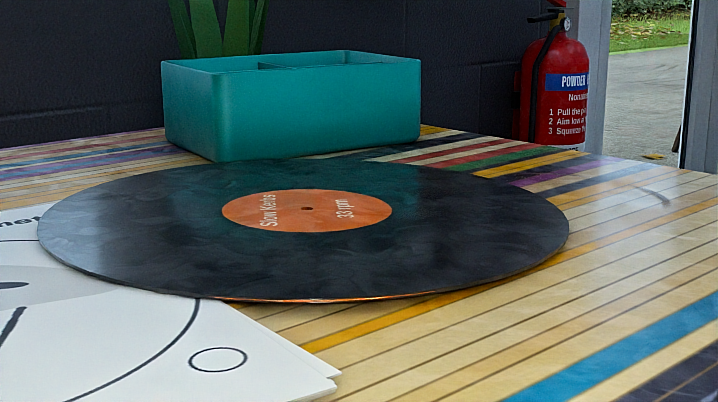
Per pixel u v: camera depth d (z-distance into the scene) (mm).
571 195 558
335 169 616
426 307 372
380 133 712
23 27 1238
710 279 403
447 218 489
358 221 481
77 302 364
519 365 316
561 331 345
